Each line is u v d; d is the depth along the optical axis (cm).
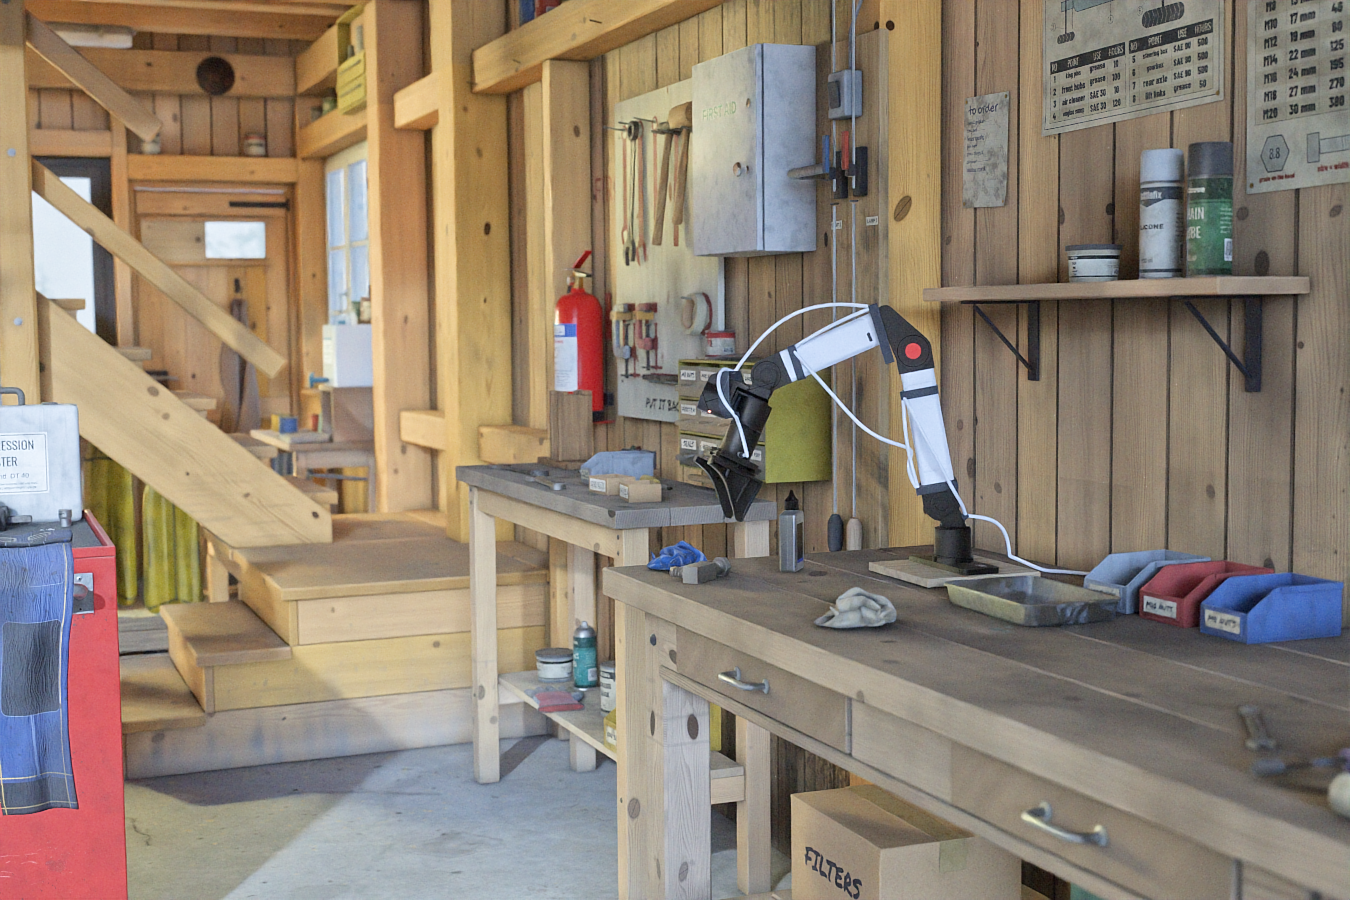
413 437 684.3
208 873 404.0
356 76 724.2
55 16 775.9
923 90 332.1
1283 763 162.1
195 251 885.3
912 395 288.2
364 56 709.8
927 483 288.8
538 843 424.6
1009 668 215.5
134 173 858.6
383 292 698.7
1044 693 201.0
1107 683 206.2
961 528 290.0
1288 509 251.1
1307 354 246.4
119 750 337.4
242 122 890.9
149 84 858.2
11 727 320.4
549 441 526.2
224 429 875.2
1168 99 271.9
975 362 327.8
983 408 325.4
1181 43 268.5
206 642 510.6
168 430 578.4
